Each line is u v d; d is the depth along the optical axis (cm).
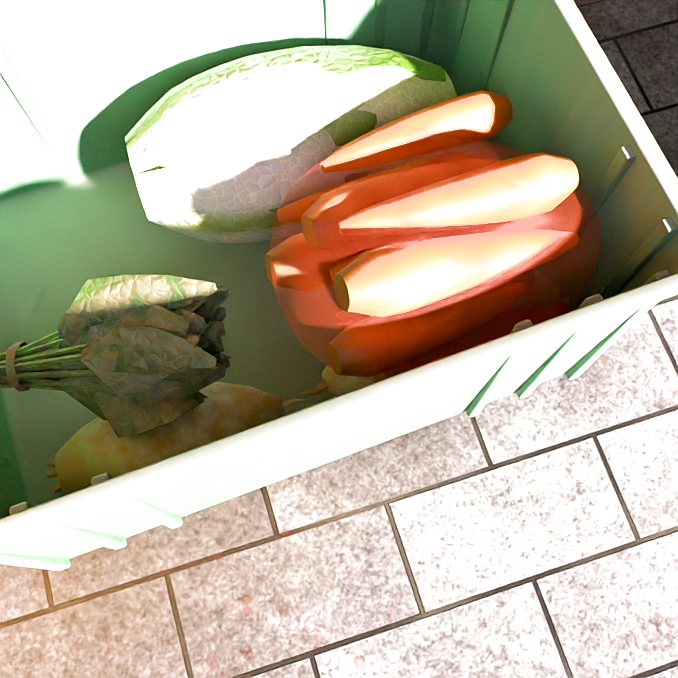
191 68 70.7
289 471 66.0
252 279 75.1
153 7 63.0
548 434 71.0
